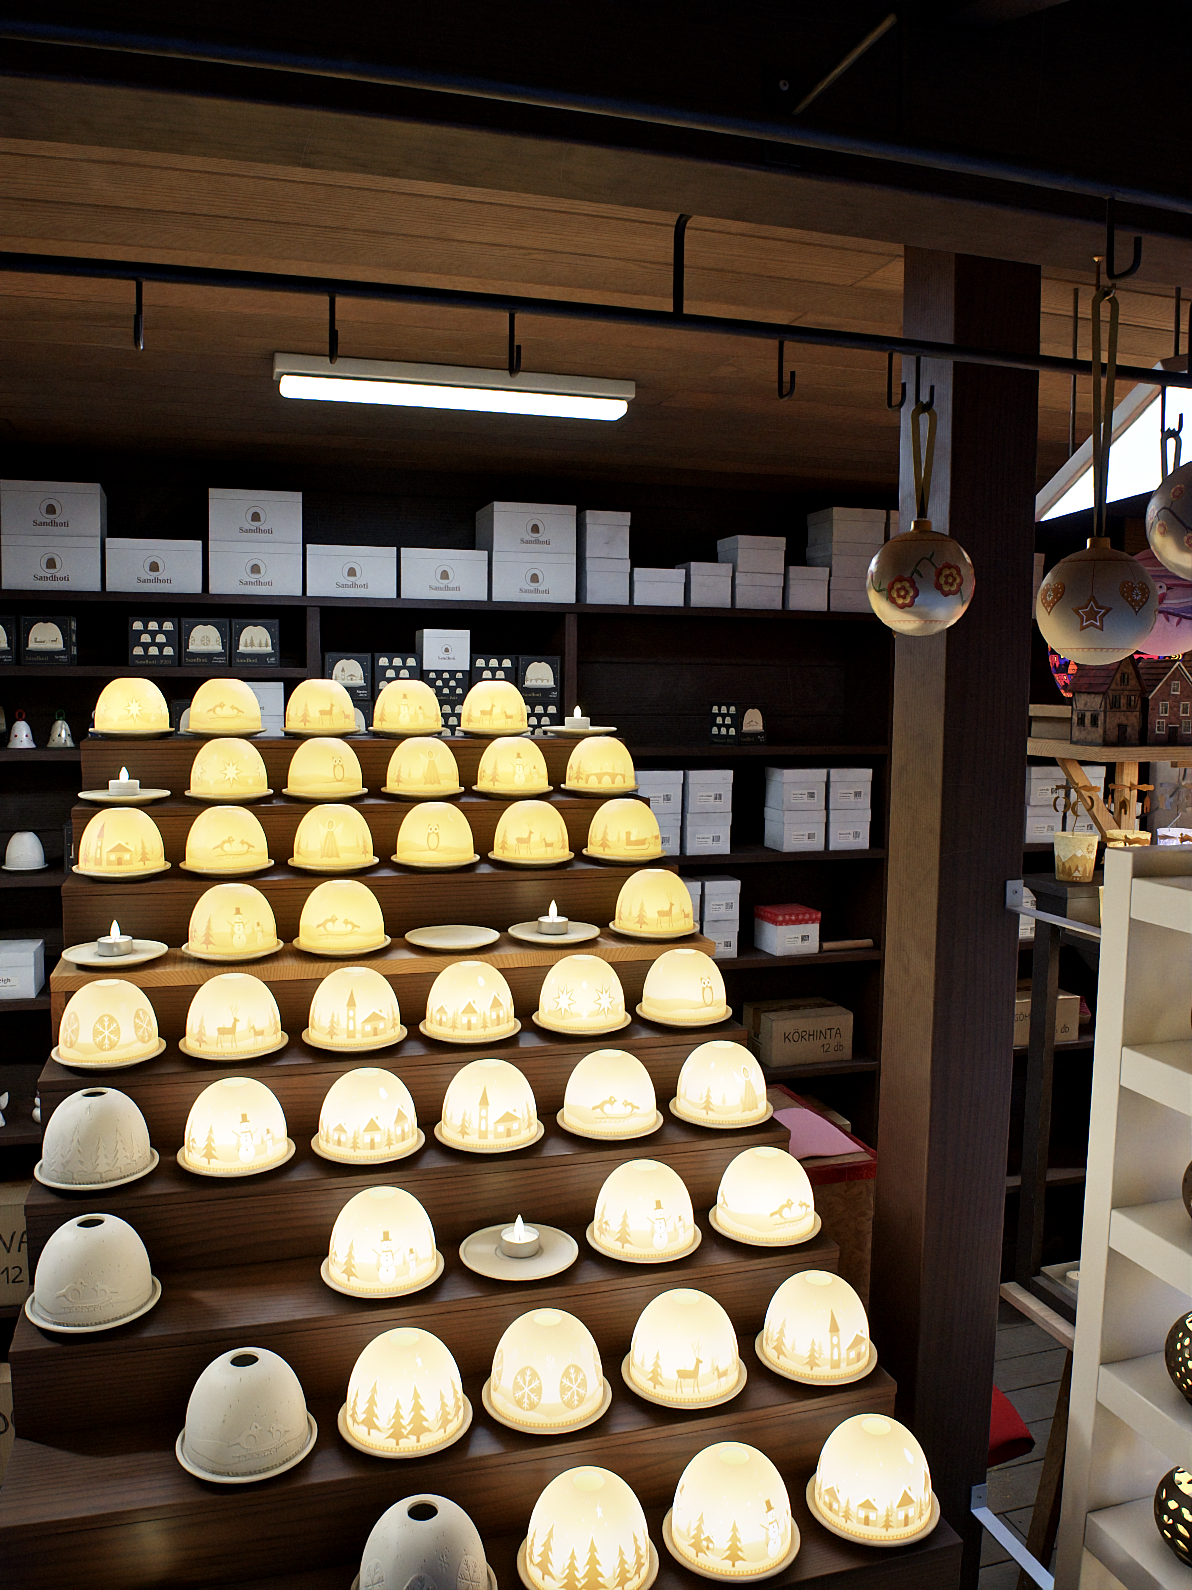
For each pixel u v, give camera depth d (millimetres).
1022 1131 3657
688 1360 1056
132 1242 1056
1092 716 1800
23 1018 2814
